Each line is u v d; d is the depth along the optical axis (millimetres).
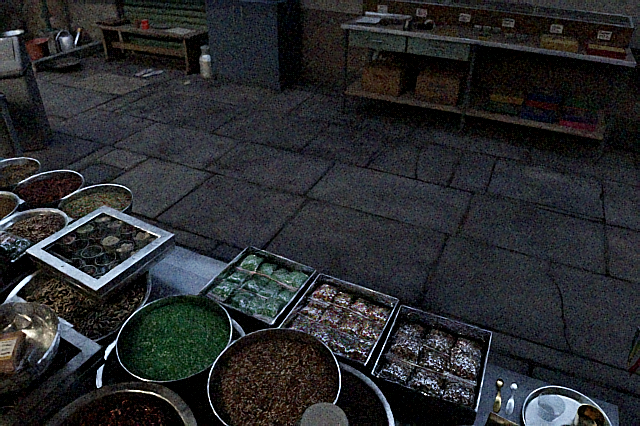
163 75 5241
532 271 2469
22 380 785
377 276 2430
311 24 4735
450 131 3993
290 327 1159
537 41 3459
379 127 4042
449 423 984
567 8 3693
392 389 1006
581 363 1960
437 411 982
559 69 3950
